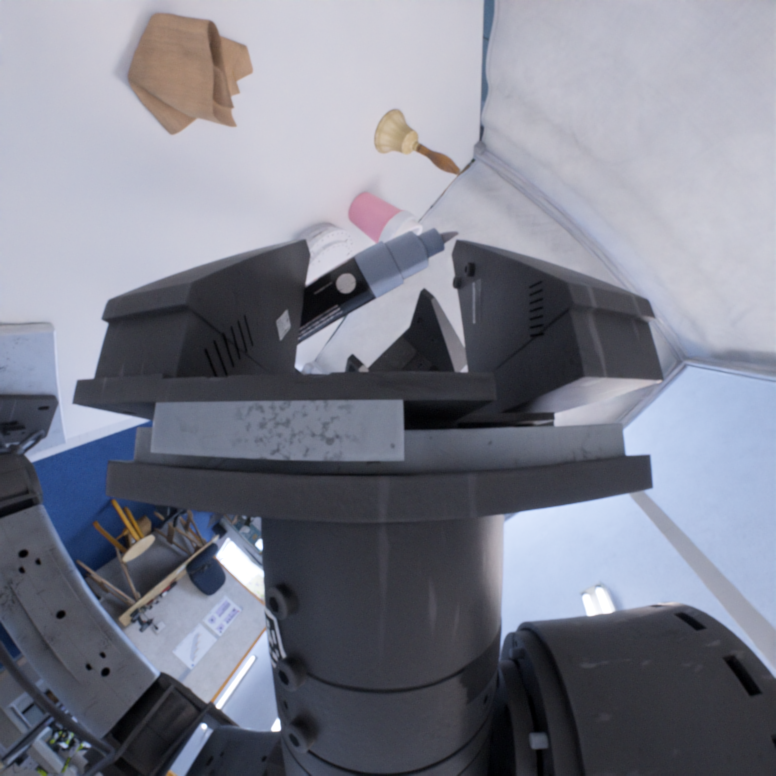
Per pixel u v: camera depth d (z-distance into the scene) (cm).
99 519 150.1
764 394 60.6
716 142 17.6
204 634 215.1
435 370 28.2
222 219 27.5
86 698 9.0
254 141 22.0
